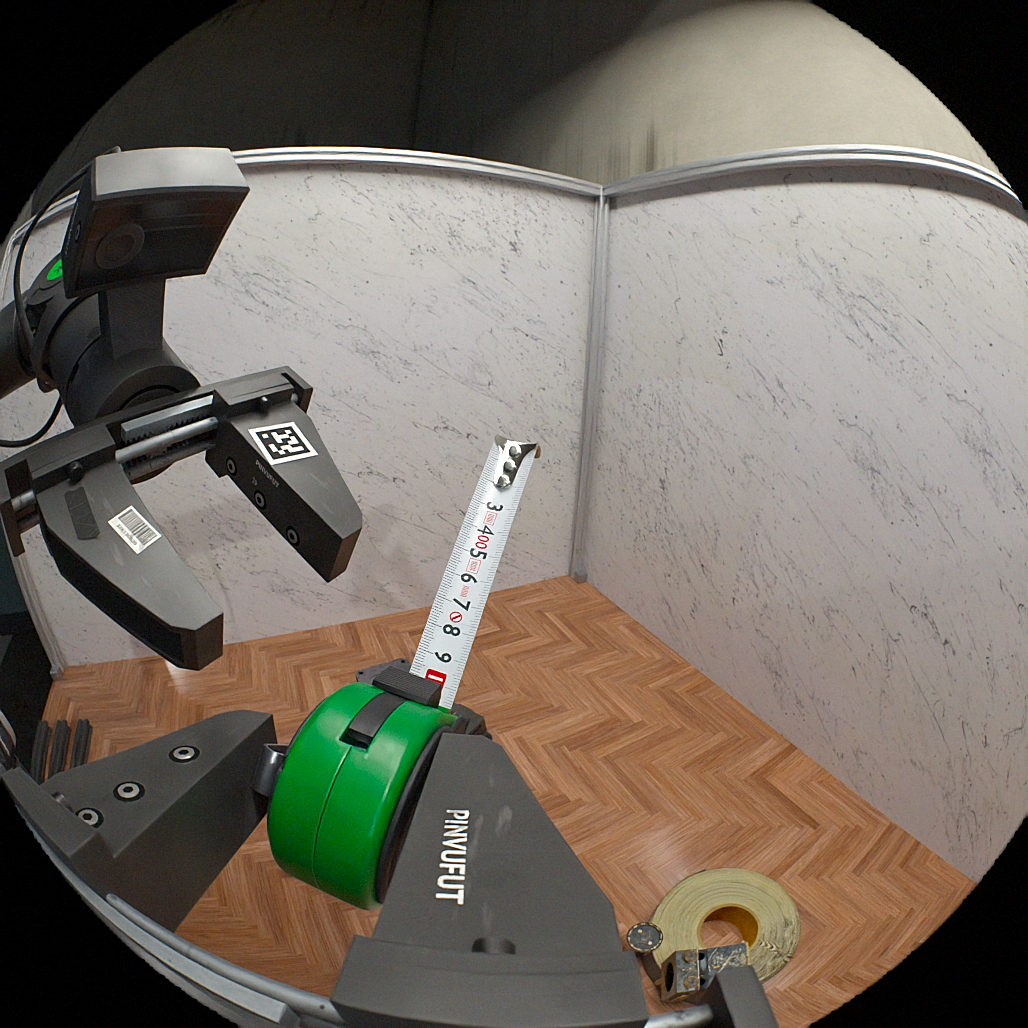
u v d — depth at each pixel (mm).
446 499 753
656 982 251
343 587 719
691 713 585
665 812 441
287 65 1253
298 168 471
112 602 112
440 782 90
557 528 880
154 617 101
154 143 1126
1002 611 278
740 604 589
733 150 514
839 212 364
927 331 319
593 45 668
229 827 82
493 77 1032
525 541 856
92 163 72
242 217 464
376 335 612
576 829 424
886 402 378
